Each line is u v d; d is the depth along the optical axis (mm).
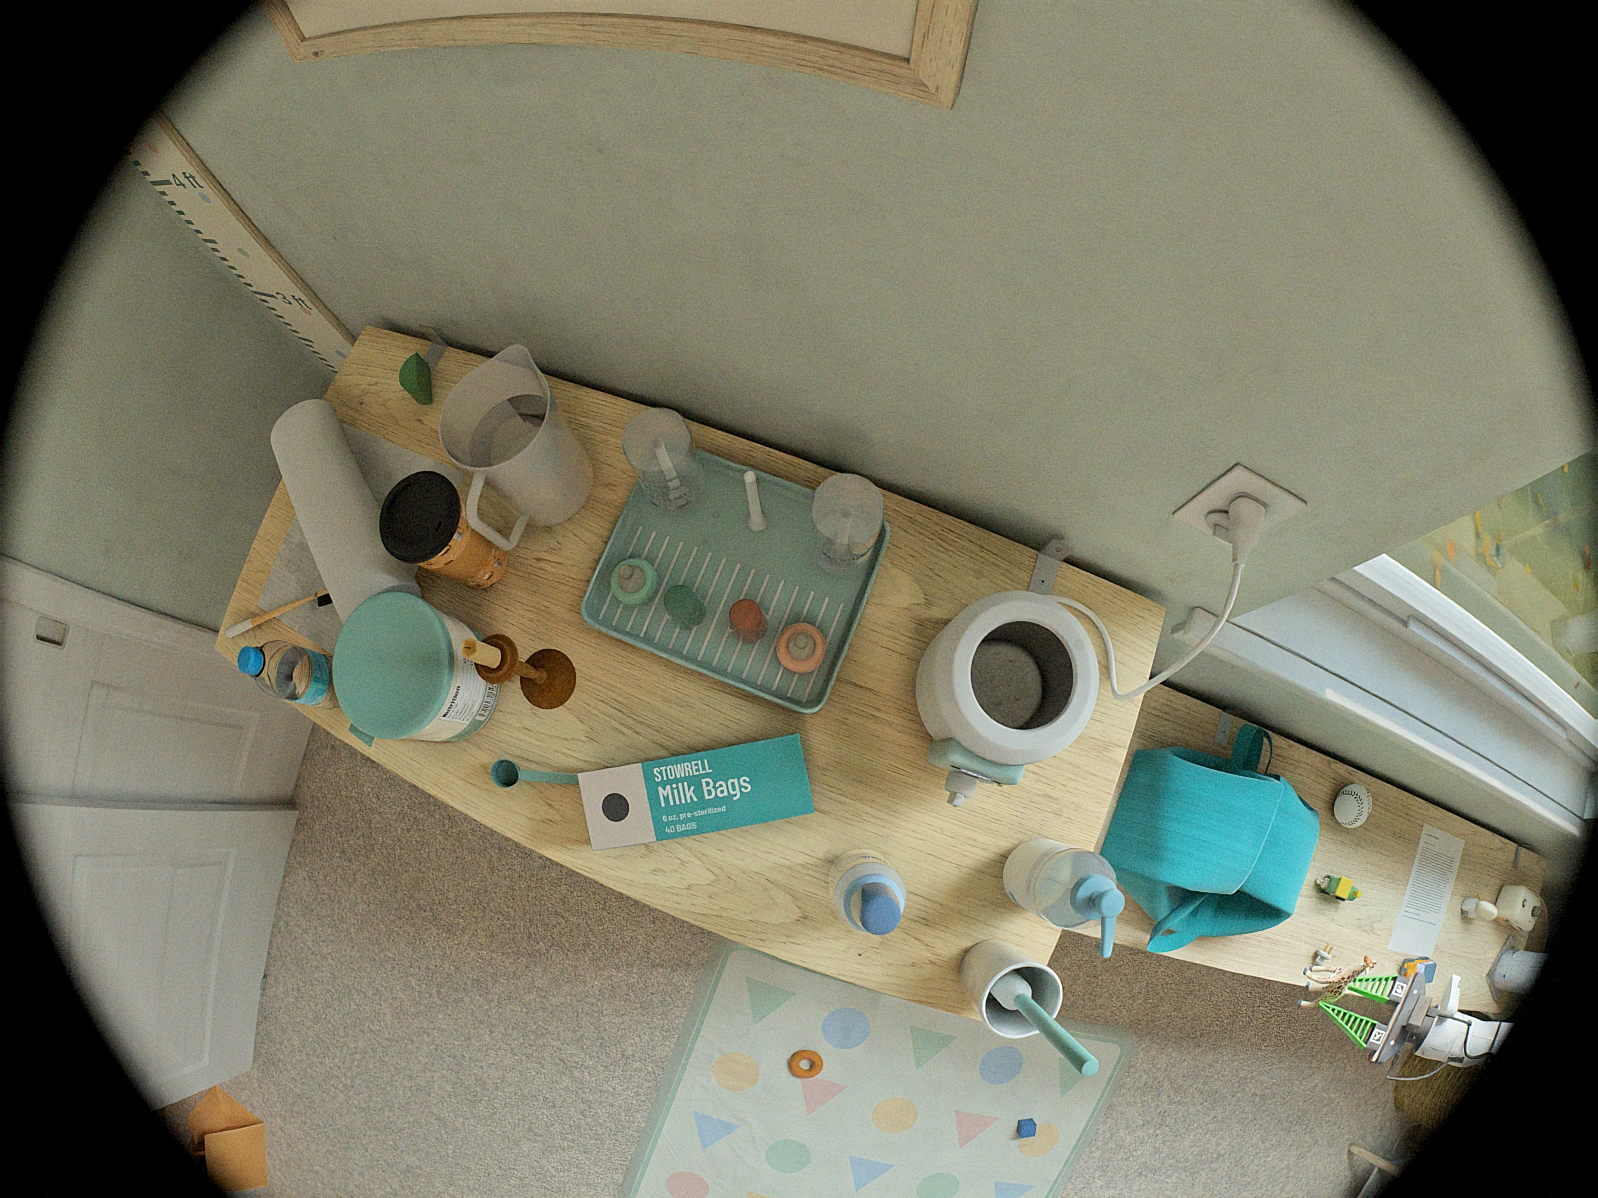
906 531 734
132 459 748
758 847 672
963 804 680
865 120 317
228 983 1246
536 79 339
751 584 716
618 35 276
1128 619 717
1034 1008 500
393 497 572
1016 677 655
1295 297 295
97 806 801
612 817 621
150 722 971
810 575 718
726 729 694
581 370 770
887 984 644
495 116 381
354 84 354
